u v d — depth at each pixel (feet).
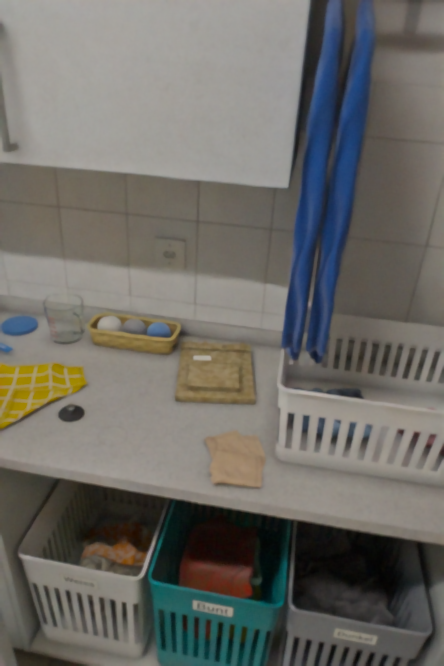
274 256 4.619
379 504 3.345
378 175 4.134
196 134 3.123
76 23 2.938
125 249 4.841
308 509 3.278
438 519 3.260
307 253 2.811
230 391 4.244
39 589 4.493
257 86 2.936
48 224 4.855
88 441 3.717
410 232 4.307
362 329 4.258
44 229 4.887
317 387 4.437
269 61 2.864
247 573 4.854
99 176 4.542
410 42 3.658
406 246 4.370
